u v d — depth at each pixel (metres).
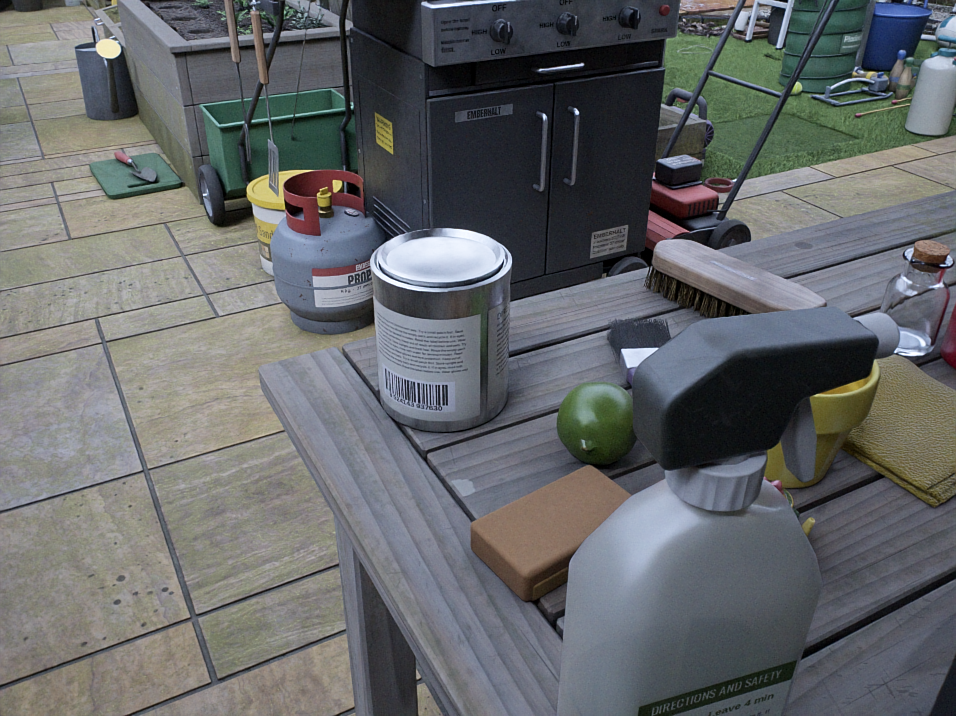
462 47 1.851
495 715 0.482
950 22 5.145
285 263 2.204
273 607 1.508
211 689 1.365
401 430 0.727
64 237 2.851
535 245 2.234
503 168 2.077
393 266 0.670
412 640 0.544
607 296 0.911
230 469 1.830
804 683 0.501
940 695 0.292
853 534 0.607
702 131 3.187
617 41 2.028
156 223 2.953
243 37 2.913
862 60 4.742
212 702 1.345
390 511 0.625
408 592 0.559
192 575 1.572
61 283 2.565
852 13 4.220
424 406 0.693
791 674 0.362
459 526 0.612
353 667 0.978
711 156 3.583
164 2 3.754
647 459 0.679
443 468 0.668
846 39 4.275
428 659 0.522
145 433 1.937
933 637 0.530
